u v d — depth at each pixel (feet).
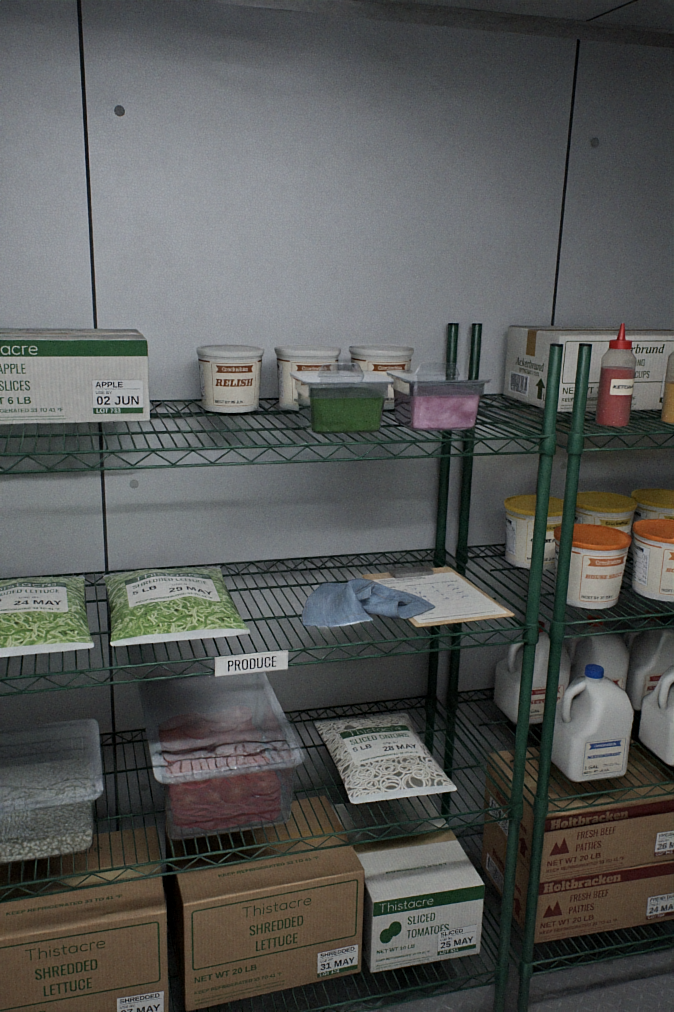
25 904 6.219
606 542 6.442
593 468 8.097
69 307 6.517
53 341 5.638
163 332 6.745
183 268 6.664
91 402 5.798
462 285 7.299
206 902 6.297
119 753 7.548
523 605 8.277
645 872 7.309
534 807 6.672
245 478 7.220
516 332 7.188
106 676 7.337
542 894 7.098
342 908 6.669
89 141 6.271
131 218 6.475
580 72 7.107
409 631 8.015
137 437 6.896
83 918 6.102
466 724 8.450
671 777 7.519
